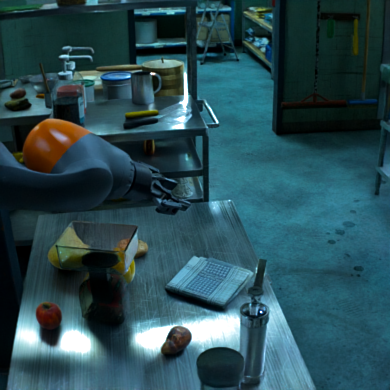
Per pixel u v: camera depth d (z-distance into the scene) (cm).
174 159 230.5
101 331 135.5
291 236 313.5
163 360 126.2
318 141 445.6
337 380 211.9
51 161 94.8
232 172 392.9
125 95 249.5
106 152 100.2
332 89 449.7
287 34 424.9
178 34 772.7
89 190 95.1
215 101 545.2
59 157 94.5
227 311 142.2
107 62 415.8
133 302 146.2
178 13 715.6
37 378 120.2
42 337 133.1
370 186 369.9
